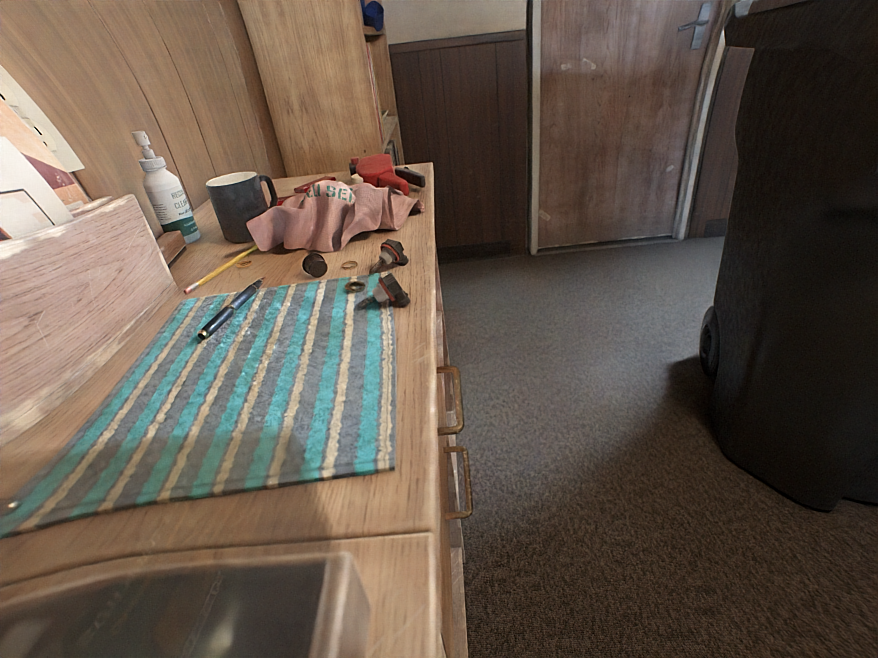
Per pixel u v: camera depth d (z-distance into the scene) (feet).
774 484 3.988
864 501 3.880
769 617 3.254
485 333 6.534
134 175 2.535
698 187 8.009
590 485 4.264
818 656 3.124
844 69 2.715
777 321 3.362
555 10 6.660
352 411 1.223
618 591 3.450
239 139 3.905
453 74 6.933
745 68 7.030
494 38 6.678
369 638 0.766
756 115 3.658
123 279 1.692
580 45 6.914
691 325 6.227
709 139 7.563
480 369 5.852
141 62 2.746
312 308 1.726
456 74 6.934
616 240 8.767
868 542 3.676
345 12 4.199
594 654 3.122
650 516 3.942
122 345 1.657
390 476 1.048
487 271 8.197
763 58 3.662
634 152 7.821
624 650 3.126
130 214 1.761
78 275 1.499
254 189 2.344
